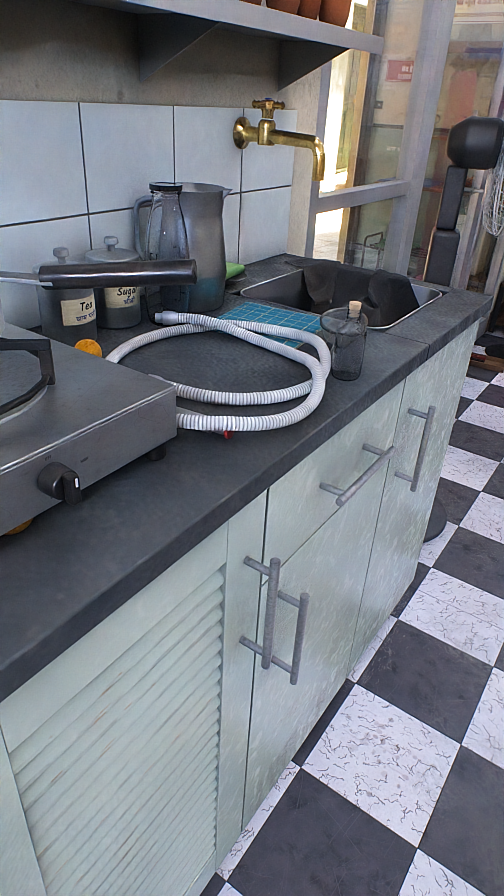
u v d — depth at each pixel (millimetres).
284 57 1150
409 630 1515
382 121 3424
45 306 797
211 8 715
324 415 687
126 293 878
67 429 475
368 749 1230
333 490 752
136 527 494
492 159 1371
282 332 882
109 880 648
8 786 438
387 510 1096
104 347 836
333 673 1173
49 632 396
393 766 1201
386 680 1380
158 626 557
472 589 1656
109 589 435
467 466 2227
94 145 871
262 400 694
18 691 412
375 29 3222
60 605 415
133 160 939
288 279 1242
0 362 578
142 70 896
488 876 1036
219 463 586
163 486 547
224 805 878
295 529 744
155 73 926
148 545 475
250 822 1095
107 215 933
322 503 794
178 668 614
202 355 828
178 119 989
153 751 627
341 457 796
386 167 3513
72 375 565
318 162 1054
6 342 510
